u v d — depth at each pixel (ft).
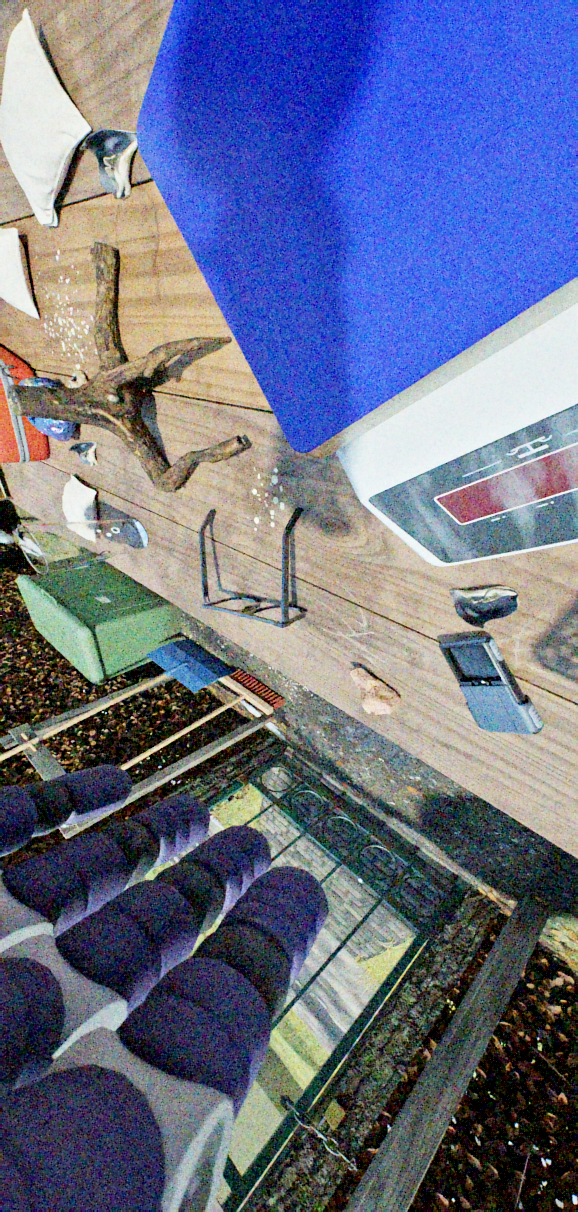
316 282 0.551
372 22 0.402
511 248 0.409
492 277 0.428
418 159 0.425
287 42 0.454
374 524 1.084
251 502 1.369
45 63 1.059
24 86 1.074
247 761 6.933
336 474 1.093
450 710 1.201
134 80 0.970
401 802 5.783
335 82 0.442
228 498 1.440
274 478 1.249
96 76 1.032
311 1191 3.340
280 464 1.208
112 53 0.976
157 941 0.194
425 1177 3.723
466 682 1.056
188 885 0.229
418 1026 4.259
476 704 1.059
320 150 0.479
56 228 1.399
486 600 0.916
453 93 0.387
